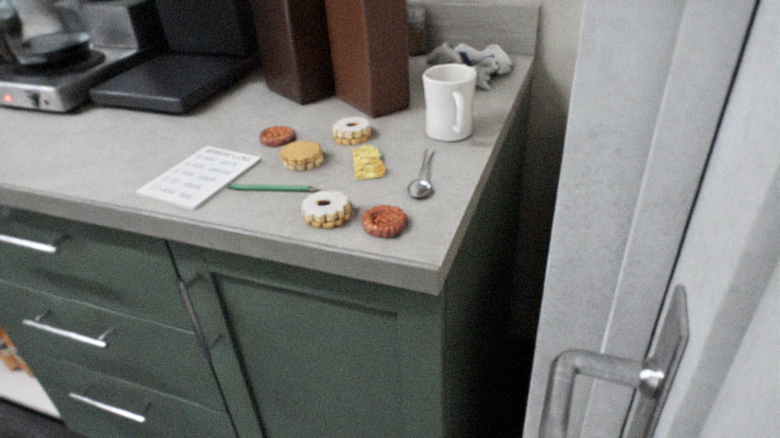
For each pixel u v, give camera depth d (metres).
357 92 0.956
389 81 0.930
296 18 0.933
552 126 1.263
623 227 0.354
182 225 0.728
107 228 0.830
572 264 0.385
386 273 0.642
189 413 1.091
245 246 0.706
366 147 0.849
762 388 0.213
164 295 0.879
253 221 0.712
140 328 0.968
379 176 0.783
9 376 1.540
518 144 1.148
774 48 0.221
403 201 0.729
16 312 1.115
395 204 0.725
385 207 0.696
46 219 0.877
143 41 1.180
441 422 0.804
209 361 0.863
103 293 0.945
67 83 1.028
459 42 1.210
